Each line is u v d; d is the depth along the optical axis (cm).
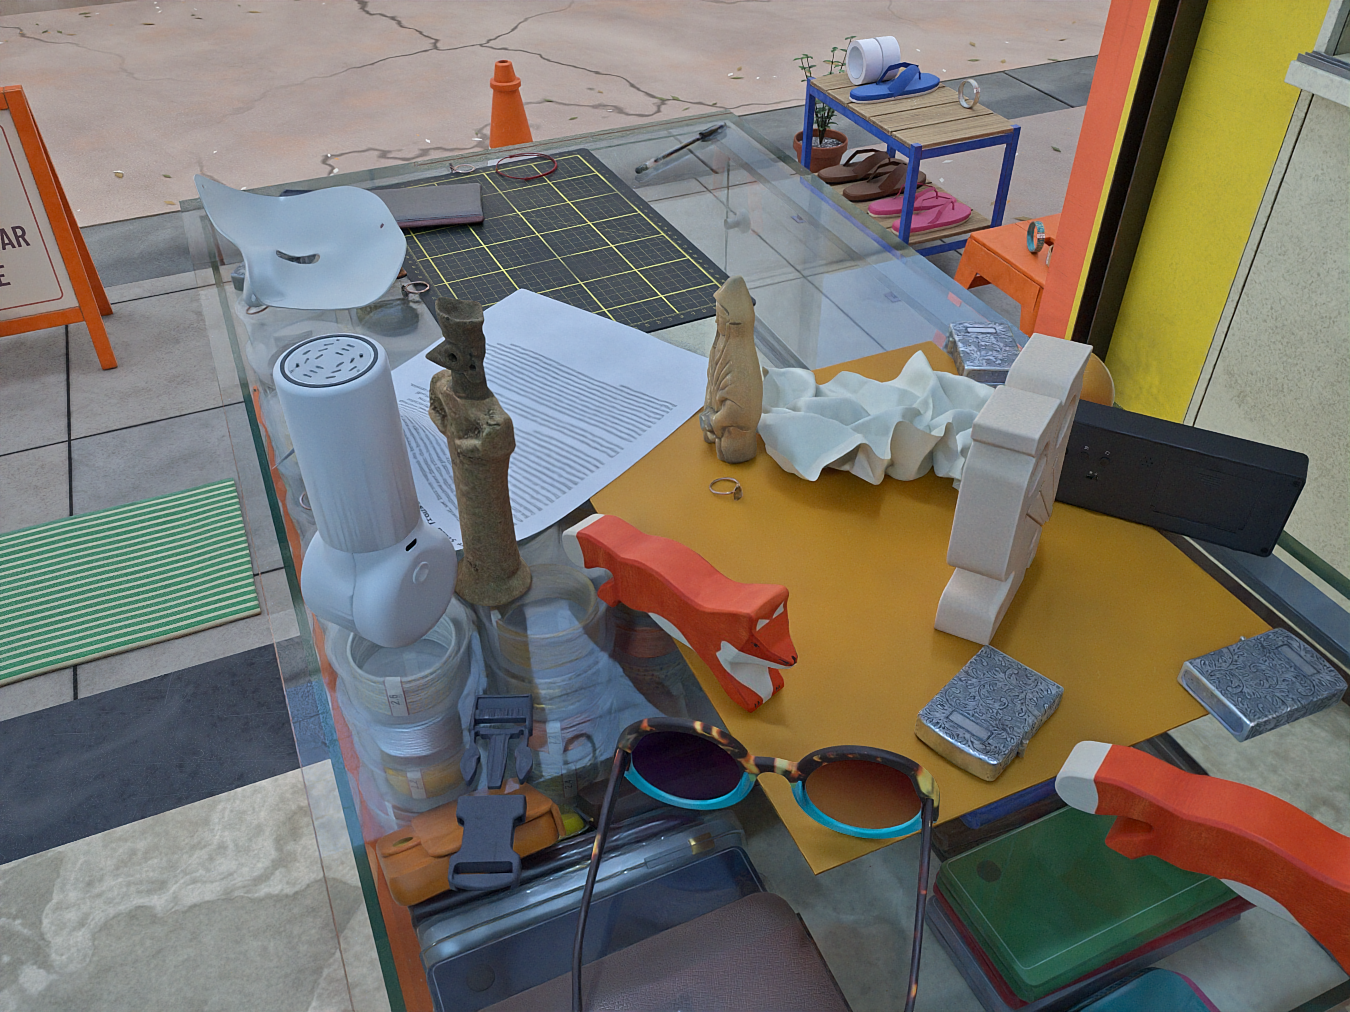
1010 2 483.5
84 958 148.0
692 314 87.4
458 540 66.9
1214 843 46.1
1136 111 178.4
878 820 51.5
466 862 49.2
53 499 223.1
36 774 171.2
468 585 62.8
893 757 46.4
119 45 447.3
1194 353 186.0
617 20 467.9
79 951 148.8
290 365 50.7
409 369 81.9
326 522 54.4
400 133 372.3
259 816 165.0
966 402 75.5
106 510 219.0
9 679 185.0
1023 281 234.0
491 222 100.5
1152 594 62.9
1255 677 56.1
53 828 163.6
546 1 490.3
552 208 102.6
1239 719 54.5
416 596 58.1
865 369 81.2
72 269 248.4
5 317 247.7
